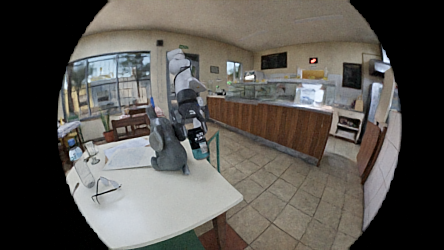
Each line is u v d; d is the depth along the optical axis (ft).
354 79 6.767
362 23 2.816
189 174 1.381
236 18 7.127
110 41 5.272
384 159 1.760
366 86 5.929
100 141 6.576
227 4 5.381
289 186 3.883
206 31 9.288
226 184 1.245
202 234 2.240
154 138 1.258
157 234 0.586
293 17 5.861
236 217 2.808
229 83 10.890
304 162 5.333
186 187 1.160
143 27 6.440
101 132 6.685
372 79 5.244
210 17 6.929
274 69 13.771
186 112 1.196
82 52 3.701
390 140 1.614
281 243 1.881
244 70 15.498
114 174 1.110
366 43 4.527
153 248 0.893
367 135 3.640
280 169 4.972
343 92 7.988
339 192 2.990
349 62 6.717
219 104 10.983
